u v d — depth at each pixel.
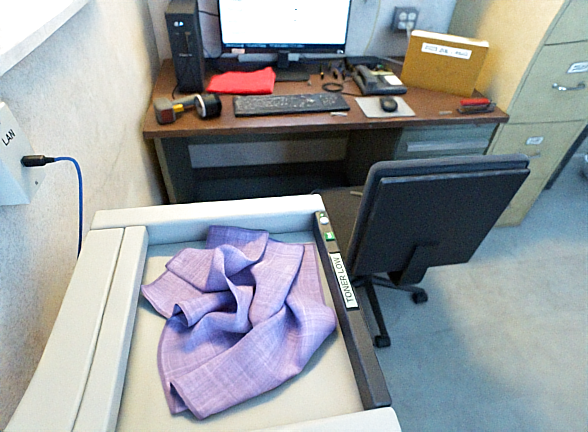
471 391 1.335
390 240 0.993
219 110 1.272
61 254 0.634
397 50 1.866
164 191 1.565
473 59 1.423
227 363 0.416
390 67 1.740
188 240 0.580
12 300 0.496
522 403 1.313
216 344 0.448
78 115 0.751
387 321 1.541
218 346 0.445
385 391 0.376
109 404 0.354
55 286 0.605
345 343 0.456
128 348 0.419
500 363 1.421
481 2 1.570
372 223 0.921
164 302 0.491
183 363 0.431
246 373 0.410
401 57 1.859
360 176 1.918
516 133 1.575
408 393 1.320
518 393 1.338
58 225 0.632
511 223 2.020
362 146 1.852
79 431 0.336
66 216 0.665
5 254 0.489
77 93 0.754
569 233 2.013
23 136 0.483
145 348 0.445
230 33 1.452
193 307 0.451
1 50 0.490
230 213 0.569
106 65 0.948
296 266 0.530
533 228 2.029
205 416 0.385
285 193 2.157
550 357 1.452
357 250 1.046
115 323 0.419
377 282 1.559
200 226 0.564
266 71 1.512
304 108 1.332
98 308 0.432
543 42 1.304
